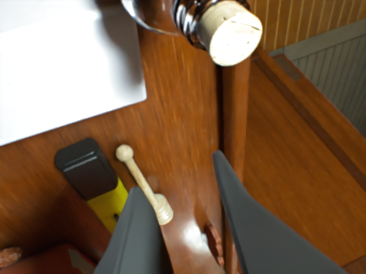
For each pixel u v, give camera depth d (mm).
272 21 1466
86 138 243
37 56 144
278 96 1366
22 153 230
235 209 88
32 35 137
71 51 149
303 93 1355
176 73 232
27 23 139
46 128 174
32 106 161
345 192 1104
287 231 75
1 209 262
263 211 83
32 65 146
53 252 318
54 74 154
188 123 275
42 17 141
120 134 254
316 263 65
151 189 323
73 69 156
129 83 174
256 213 84
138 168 279
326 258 65
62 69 153
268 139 1252
